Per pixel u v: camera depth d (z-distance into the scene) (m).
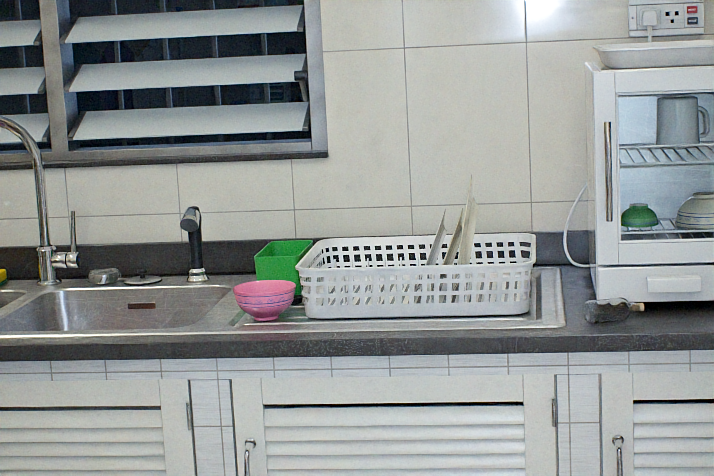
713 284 2.320
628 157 2.649
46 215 2.830
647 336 2.190
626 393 2.243
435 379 2.282
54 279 2.846
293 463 2.345
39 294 2.760
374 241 2.689
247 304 2.407
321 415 2.328
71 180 2.920
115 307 2.789
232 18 2.897
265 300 2.395
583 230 2.782
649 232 2.344
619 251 2.329
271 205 2.872
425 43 2.771
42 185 2.818
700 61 2.292
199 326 2.394
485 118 2.782
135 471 2.393
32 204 2.941
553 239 2.788
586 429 2.263
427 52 2.774
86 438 2.386
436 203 2.825
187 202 2.895
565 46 2.736
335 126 2.825
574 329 2.242
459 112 2.787
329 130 2.828
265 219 2.879
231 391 2.346
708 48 2.280
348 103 2.813
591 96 2.342
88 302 2.796
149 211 2.909
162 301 2.774
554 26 2.732
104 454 2.387
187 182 2.887
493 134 2.785
